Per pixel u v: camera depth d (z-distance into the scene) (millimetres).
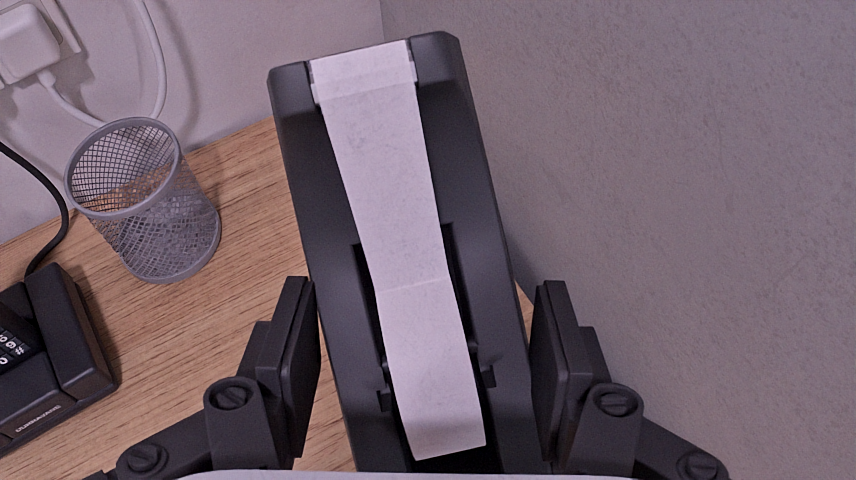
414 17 478
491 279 177
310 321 170
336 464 418
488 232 175
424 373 157
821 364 246
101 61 454
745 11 205
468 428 162
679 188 285
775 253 245
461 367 157
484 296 177
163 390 447
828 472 269
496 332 178
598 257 389
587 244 394
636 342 393
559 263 447
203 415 138
